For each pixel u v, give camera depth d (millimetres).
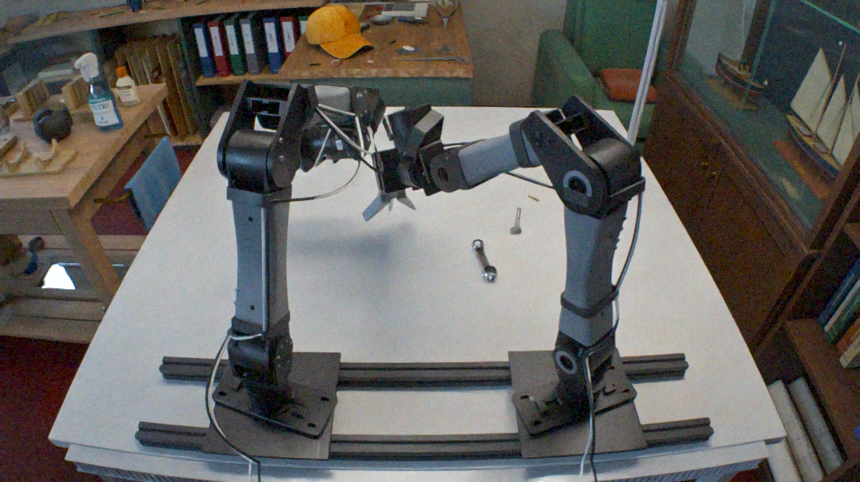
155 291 957
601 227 537
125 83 1338
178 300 940
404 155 831
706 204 1643
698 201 1701
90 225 1207
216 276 992
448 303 946
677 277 995
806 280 1161
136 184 1265
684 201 1817
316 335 886
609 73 2336
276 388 670
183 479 686
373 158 882
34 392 1525
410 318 918
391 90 1596
